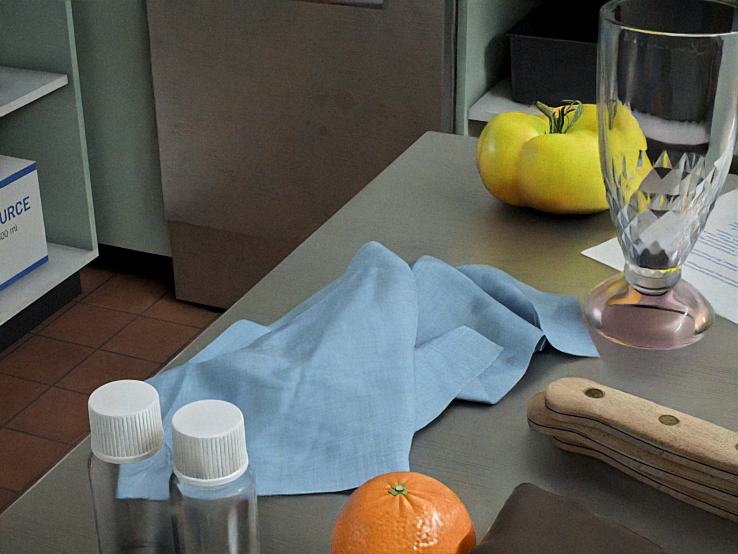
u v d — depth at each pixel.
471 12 2.223
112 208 2.681
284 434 0.642
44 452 2.219
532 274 0.815
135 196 2.643
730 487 0.576
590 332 0.747
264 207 2.481
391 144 2.310
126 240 2.703
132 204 2.655
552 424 0.626
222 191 2.505
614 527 0.504
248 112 2.404
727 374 0.704
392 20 2.207
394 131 2.297
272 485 0.613
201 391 0.674
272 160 2.428
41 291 2.525
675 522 0.587
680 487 0.598
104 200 2.681
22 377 2.445
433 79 2.223
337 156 2.366
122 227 2.692
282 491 0.609
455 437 0.651
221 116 2.432
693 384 0.695
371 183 0.951
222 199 2.513
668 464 0.591
